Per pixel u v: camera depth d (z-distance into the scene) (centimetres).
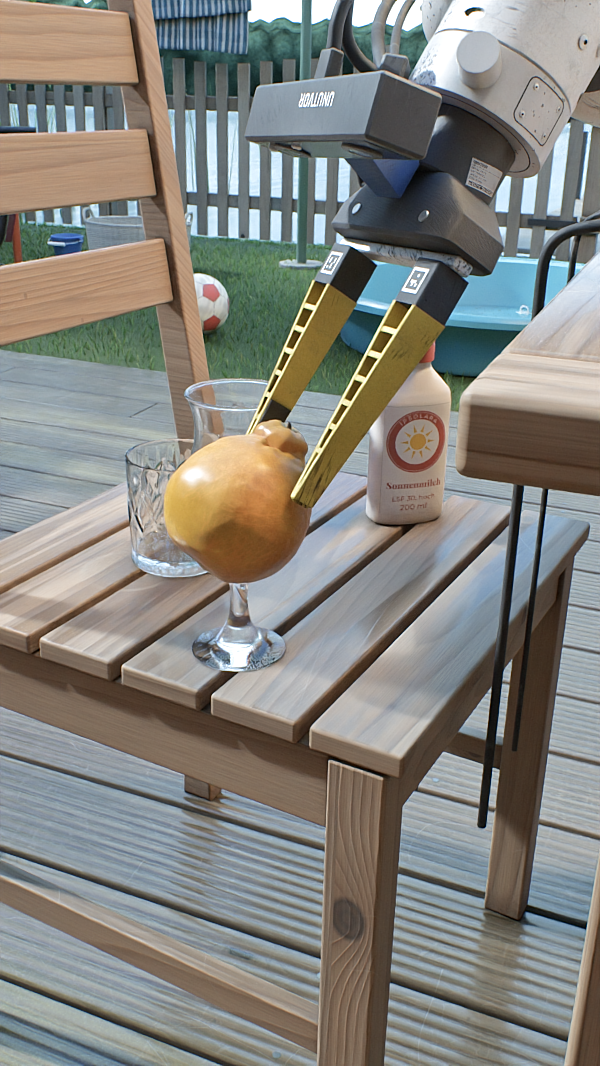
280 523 47.9
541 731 100.8
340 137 42.8
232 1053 94.1
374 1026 70.2
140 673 68.9
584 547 201.1
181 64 541.5
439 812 126.2
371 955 67.2
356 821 64.0
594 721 145.4
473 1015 98.6
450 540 90.1
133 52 97.7
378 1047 72.2
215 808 125.9
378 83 40.5
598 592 183.2
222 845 119.8
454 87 46.2
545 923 109.7
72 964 103.2
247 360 329.5
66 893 84.1
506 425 25.9
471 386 26.4
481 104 46.0
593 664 160.3
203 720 68.2
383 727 63.4
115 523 91.8
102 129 571.7
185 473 48.5
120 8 97.2
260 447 49.0
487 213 46.9
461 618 76.8
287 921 109.1
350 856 65.2
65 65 90.1
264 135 49.1
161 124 100.6
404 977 102.6
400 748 61.5
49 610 76.4
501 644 69.0
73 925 83.1
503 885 109.2
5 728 140.8
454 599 79.6
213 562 48.3
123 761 134.5
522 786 104.0
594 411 25.0
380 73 40.5
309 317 54.0
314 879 115.1
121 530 90.5
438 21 56.4
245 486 47.3
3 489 222.5
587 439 25.3
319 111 44.5
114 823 122.9
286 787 66.6
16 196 86.0
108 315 96.6
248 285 454.8
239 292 443.4
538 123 47.0
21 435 257.2
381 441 89.7
